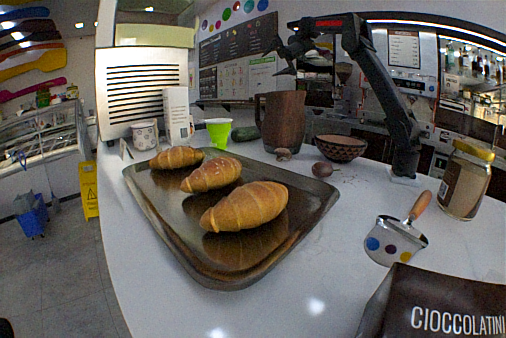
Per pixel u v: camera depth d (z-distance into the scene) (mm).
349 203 283
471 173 170
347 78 1737
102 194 288
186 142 627
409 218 216
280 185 250
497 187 613
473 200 169
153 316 110
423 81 1013
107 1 400
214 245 196
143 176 365
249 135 656
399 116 327
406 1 1074
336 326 105
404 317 58
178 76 742
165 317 111
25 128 2356
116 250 172
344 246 194
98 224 1423
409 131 311
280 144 502
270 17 2329
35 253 802
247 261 176
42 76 2394
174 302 127
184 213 251
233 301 135
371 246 186
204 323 112
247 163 425
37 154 1456
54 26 1418
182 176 371
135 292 128
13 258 587
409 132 311
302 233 195
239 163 347
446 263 129
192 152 404
